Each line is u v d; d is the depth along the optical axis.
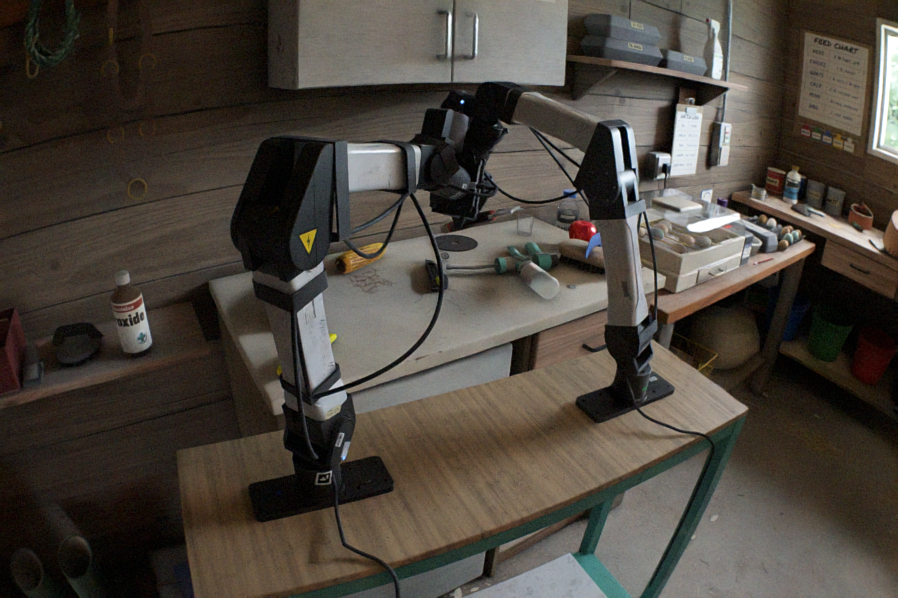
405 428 0.847
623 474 0.750
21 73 0.769
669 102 1.879
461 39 1.082
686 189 2.149
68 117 0.876
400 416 0.874
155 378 1.213
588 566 1.352
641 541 1.593
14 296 0.930
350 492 0.701
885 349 1.882
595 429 0.847
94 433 1.162
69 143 0.898
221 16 0.979
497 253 1.395
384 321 1.053
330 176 0.516
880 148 2.023
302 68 0.931
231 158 1.128
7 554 1.070
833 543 1.422
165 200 1.078
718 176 2.277
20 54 0.749
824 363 2.201
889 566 1.233
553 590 1.179
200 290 1.206
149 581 1.340
